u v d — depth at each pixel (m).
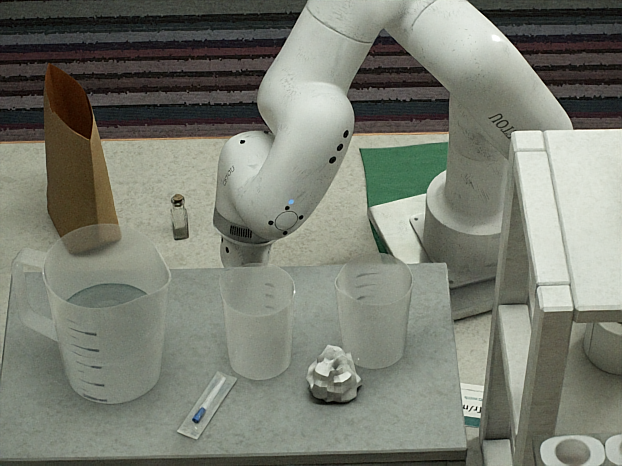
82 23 3.696
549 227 1.579
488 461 1.933
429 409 1.676
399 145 2.336
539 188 1.614
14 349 1.725
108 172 2.297
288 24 3.696
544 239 1.568
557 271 1.541
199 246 2.204
